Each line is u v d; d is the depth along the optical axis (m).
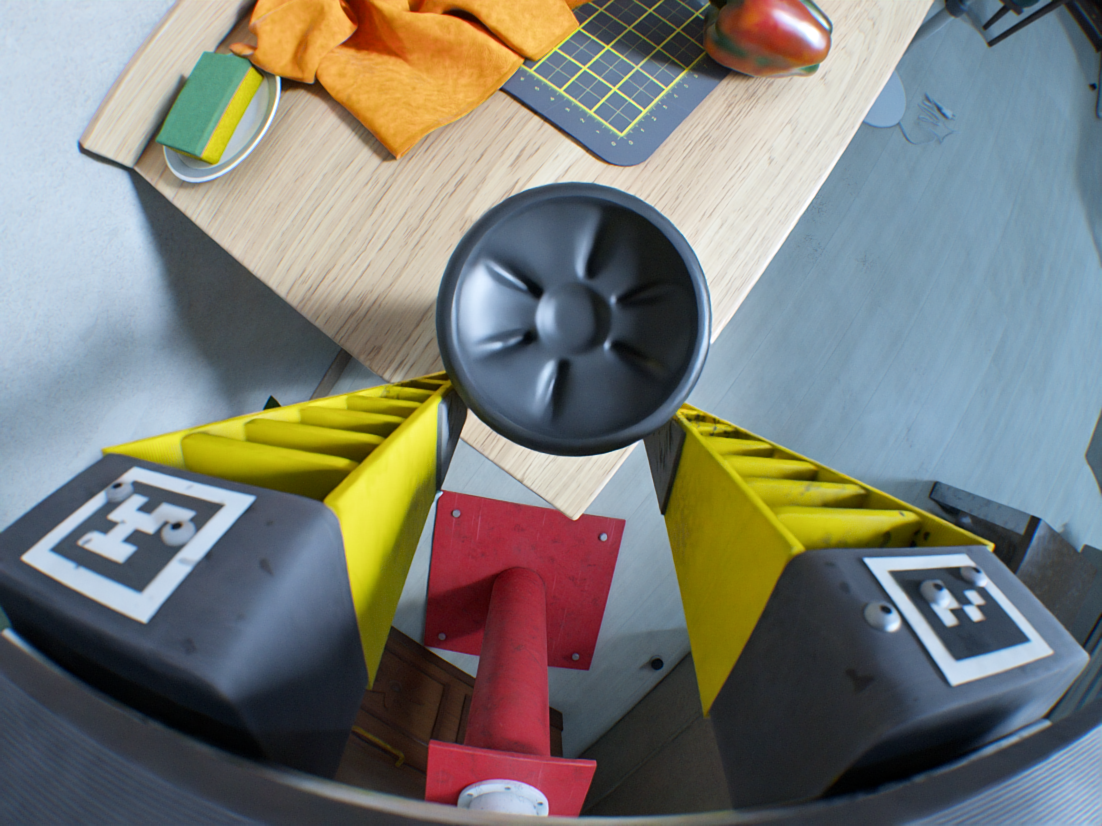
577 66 0.268
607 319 0.091
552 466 0.300
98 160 0.235
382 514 0.057
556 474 0.301
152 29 0.196
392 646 1.083
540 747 0.594
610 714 1.269
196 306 0.485
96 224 0.272
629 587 1.220
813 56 0.221
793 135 0.281
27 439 0.296
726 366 1.165
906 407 1.196
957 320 1.173
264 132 0.252
